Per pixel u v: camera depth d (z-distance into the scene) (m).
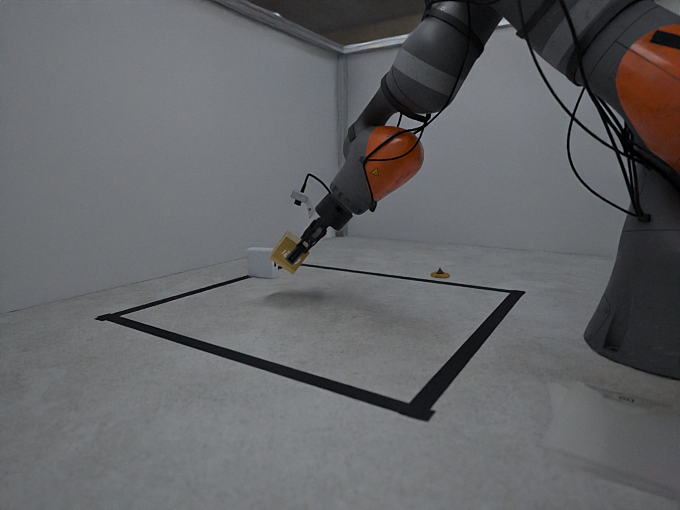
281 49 1.563
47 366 0.654
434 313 0.890
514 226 1.625
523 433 0.478
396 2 5.631
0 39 0.862
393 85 0.811
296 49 1.633
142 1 1.104
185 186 1.267
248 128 1.460
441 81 0.776
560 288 1.076
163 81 1.175
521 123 1.557
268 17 1.449
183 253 1.283
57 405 0.543
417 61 0.769
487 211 1.669
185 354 0.695
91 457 0.442
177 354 0.695
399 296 1.015
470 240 1.721
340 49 1.832
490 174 1.641
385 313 0.892
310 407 0.534
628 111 0.611
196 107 1.274
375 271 1.277
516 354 0.687
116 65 1.063
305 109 1.714
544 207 1.561
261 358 0.678
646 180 0.690
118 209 1.101
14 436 0.479
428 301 0.974
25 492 0.394
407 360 0.667
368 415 0.516
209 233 1.359
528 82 1.525
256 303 0.967
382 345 0.726
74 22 0.973
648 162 0.659
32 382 0.604
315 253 1.574
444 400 0.549
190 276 1.229
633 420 0.498
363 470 0.420
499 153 1.613
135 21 1.093
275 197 1.610
